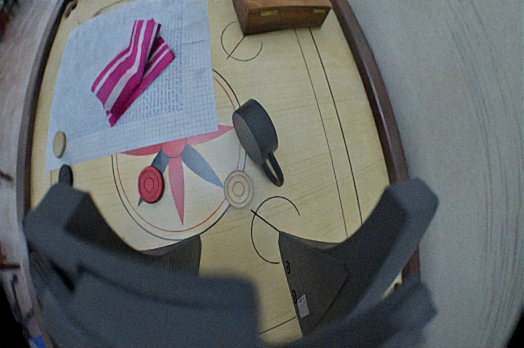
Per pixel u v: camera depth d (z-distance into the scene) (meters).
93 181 0.130
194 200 0.163
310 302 0.072
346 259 0.051
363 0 0.304
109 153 0.145
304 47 0.254
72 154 0.124
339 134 0.230
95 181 0.131
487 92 0.098
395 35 0.251
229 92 0.203
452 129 0.168
